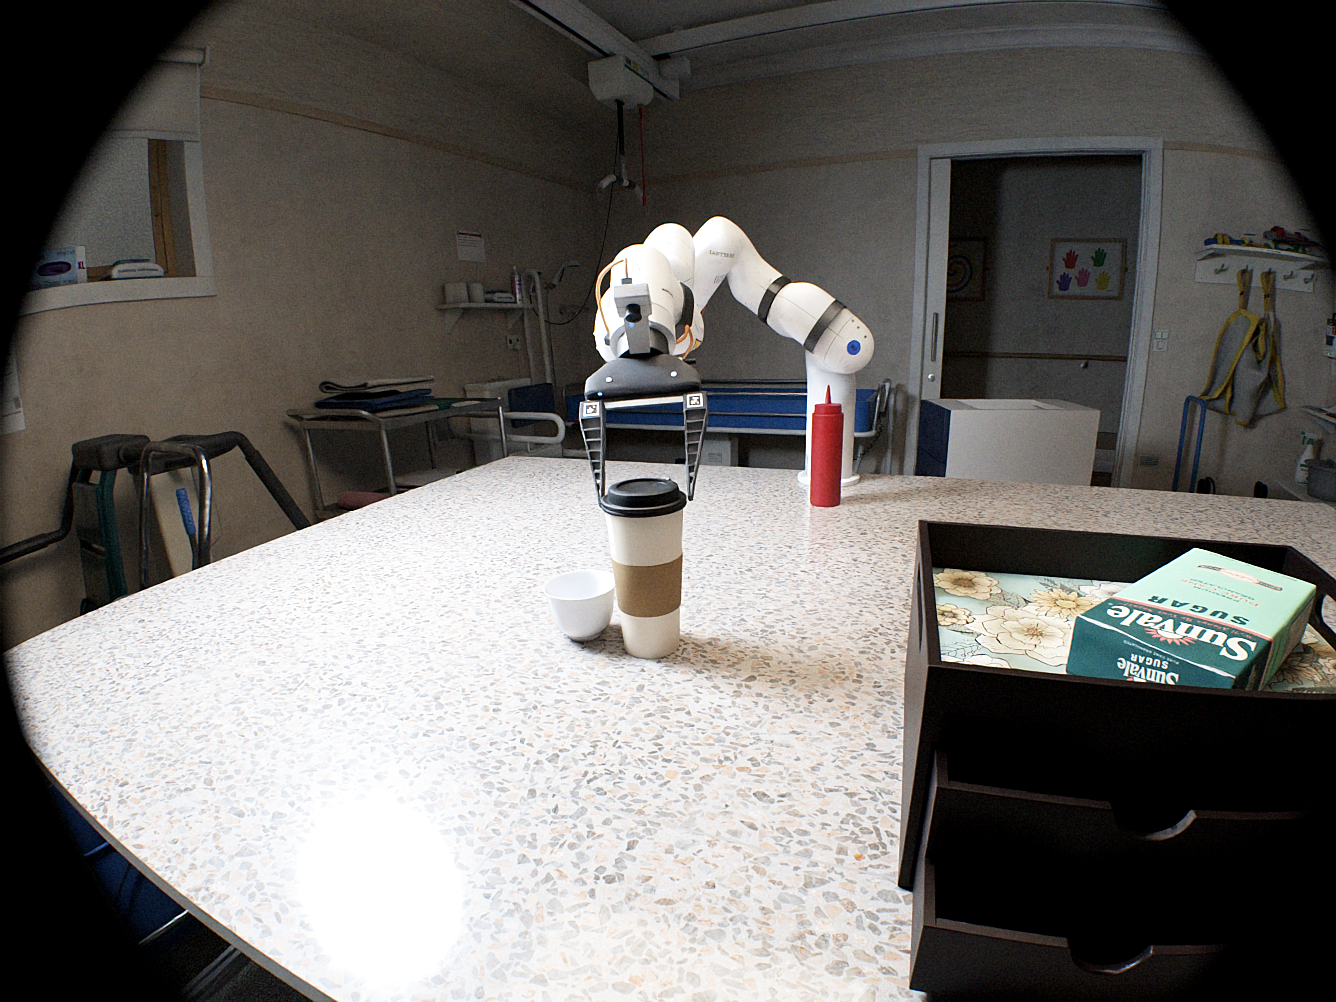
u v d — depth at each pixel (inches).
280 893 13.15
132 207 67.99
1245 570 14.27
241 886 13.21
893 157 128.77
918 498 43.29
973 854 11.09
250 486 84.70
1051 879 12.61
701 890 13.54
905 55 121.48
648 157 150.98
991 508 40.43
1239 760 9.95
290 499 65.70
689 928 12.58
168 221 72.69
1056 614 16.38
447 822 15.66
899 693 20.72
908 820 12.70
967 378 192.85
